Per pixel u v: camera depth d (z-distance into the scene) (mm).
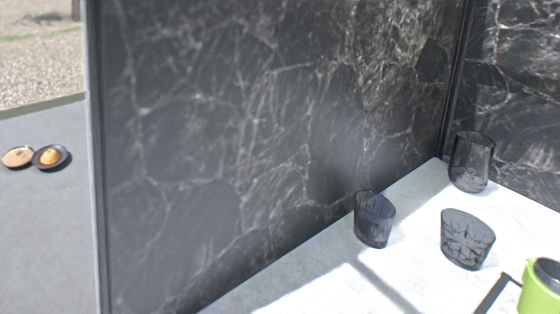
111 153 447
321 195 732
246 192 602
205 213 559
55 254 1559
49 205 1843
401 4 747
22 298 1371
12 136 2482
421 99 891
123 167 460
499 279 652
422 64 855
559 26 774
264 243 660
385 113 806
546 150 813
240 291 634
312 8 596
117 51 423
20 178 2051
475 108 925
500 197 854
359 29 683
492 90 890
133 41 431
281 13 559
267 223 652
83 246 1598
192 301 585
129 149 460
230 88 533
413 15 783
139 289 518
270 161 620
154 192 496
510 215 799
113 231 472
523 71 834
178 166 510
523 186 855
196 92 500
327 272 668
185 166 517
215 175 554
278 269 675
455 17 900
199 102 506
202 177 540
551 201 814
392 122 833
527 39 822
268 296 625
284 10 561
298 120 639
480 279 652
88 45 386
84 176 2063
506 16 851
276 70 580
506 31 854
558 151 795
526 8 818
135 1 422
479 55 906
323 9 612
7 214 1786
